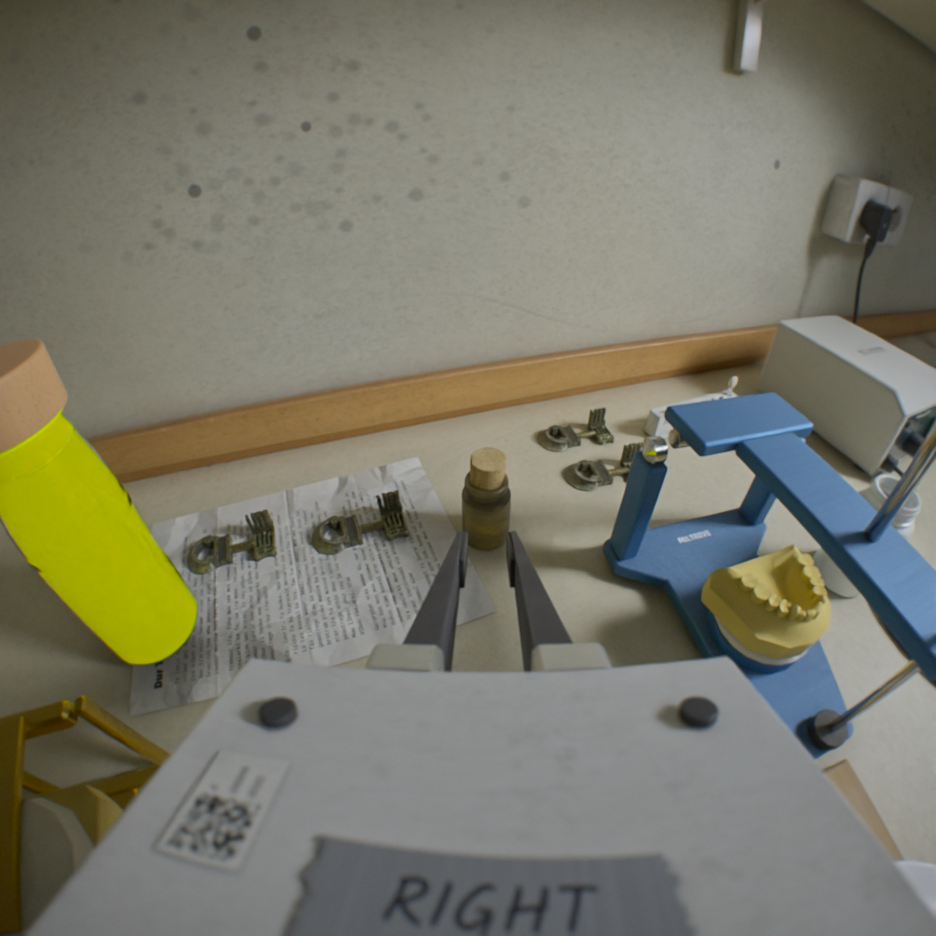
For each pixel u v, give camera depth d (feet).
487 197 1.141
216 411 1.230
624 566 0.936
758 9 0.936
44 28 0.567
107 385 1.078
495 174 1.110
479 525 0.984
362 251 1.126
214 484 1.216
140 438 1.152
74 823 0.339
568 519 1.113
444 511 1.137
